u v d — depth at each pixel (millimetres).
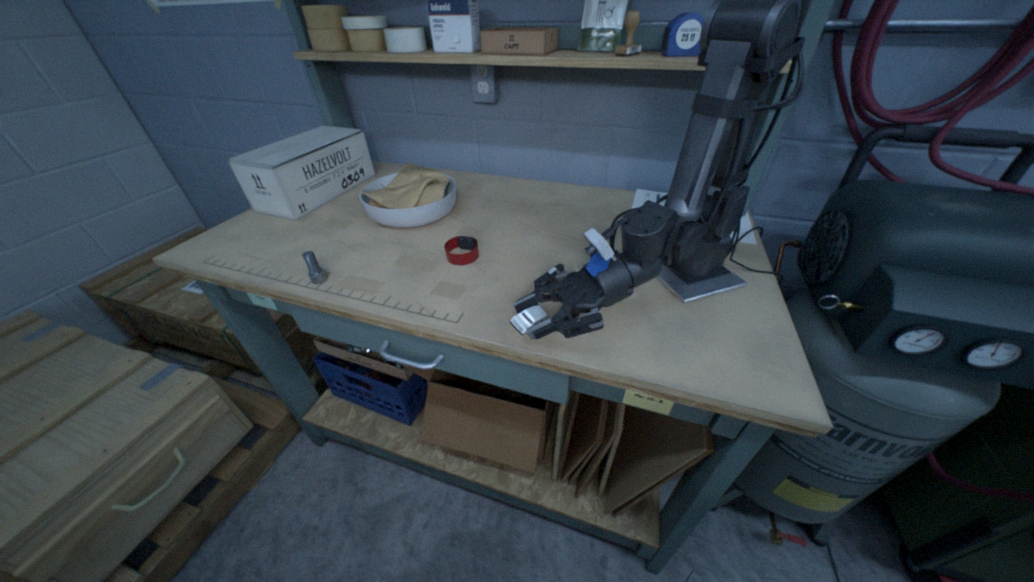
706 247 635
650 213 500
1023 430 726
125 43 1343
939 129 678
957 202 630
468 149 1147
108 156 1500
